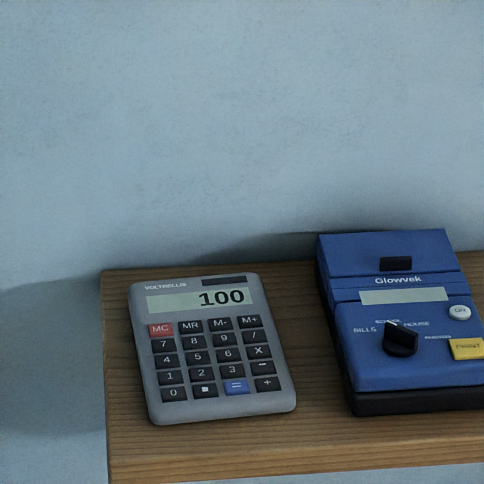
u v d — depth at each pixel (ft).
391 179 3.635
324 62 3.438
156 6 3.315
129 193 3.576
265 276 3.655
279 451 3.110
